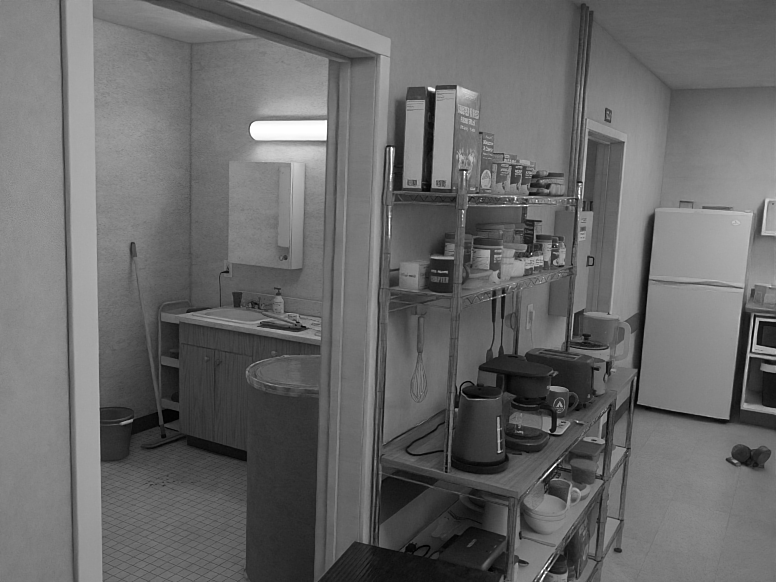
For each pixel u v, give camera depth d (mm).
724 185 5937
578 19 3558
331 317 2130
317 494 2233
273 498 2907
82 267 1211
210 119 4868
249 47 4644
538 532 2511
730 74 5224
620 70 4429
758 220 5842
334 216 2087
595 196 4807
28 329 1152
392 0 2013
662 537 3645
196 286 5092
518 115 2973
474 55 2531
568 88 3535
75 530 1262
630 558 3419
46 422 1199
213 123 4859
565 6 3359
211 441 4538
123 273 4596
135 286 4692
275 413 2855
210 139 4887
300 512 2882
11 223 1109
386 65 1995
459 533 2490
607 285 4829
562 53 3394
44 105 1135
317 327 4247
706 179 5999
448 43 2344
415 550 2351
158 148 4737
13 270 1120
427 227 2353
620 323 3299
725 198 5944
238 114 4745
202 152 4934
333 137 2061
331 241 2102
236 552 3326
